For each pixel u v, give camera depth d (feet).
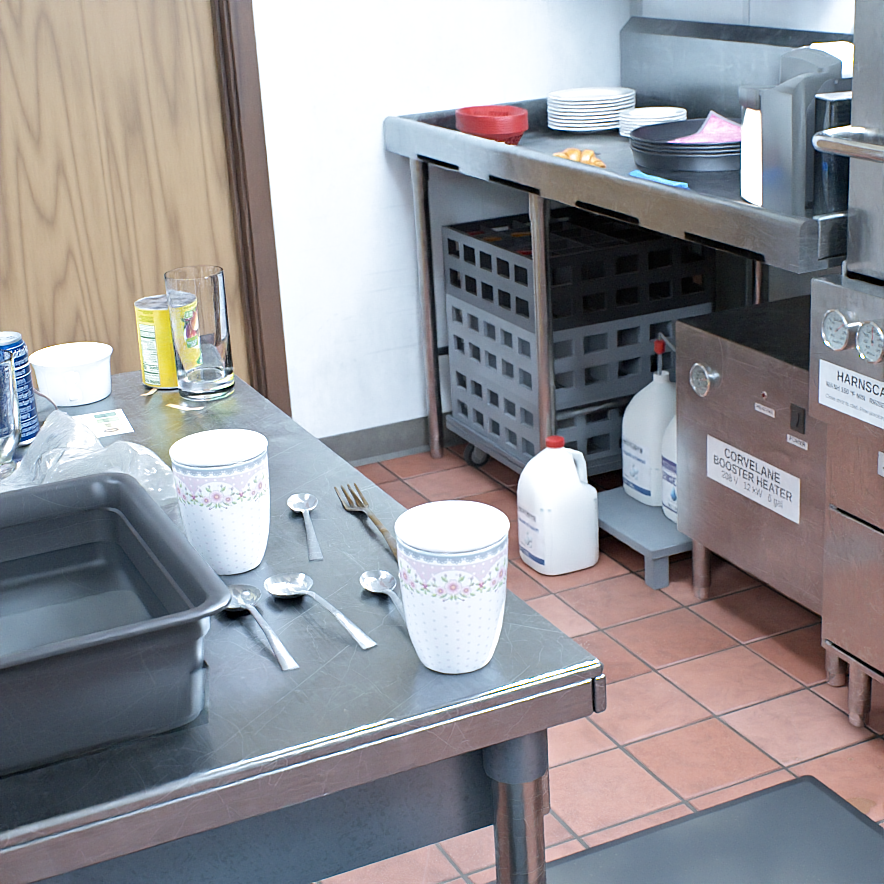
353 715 3.660
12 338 5.620
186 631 3.518
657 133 11.855
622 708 9.539
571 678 3.814
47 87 12.057
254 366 13.334
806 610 10.679
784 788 8.566
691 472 10.501
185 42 12.416
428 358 13.594
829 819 8.261
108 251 12.627
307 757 3.549
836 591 8.823
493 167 11.303
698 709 9.472
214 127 12.713
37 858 3.327
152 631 3.479
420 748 3.678
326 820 3.963
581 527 11.346
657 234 12.466
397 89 13.056
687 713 9.434
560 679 3.803
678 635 10.418
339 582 4.377
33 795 3.409
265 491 4.433
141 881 3.780
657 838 8.189
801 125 8.901
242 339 13.343
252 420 5.795
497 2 13.222
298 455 5.400
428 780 4.066
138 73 12.326
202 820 3.476
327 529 4.750
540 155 10.681
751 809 8.392
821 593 9.407
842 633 8.849
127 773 3.473
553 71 13.634
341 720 3.641
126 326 12.870
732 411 9.910
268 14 12.404
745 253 8.654
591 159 11.146
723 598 10.917
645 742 9.155
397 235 13.437
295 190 12.921
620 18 13.770
